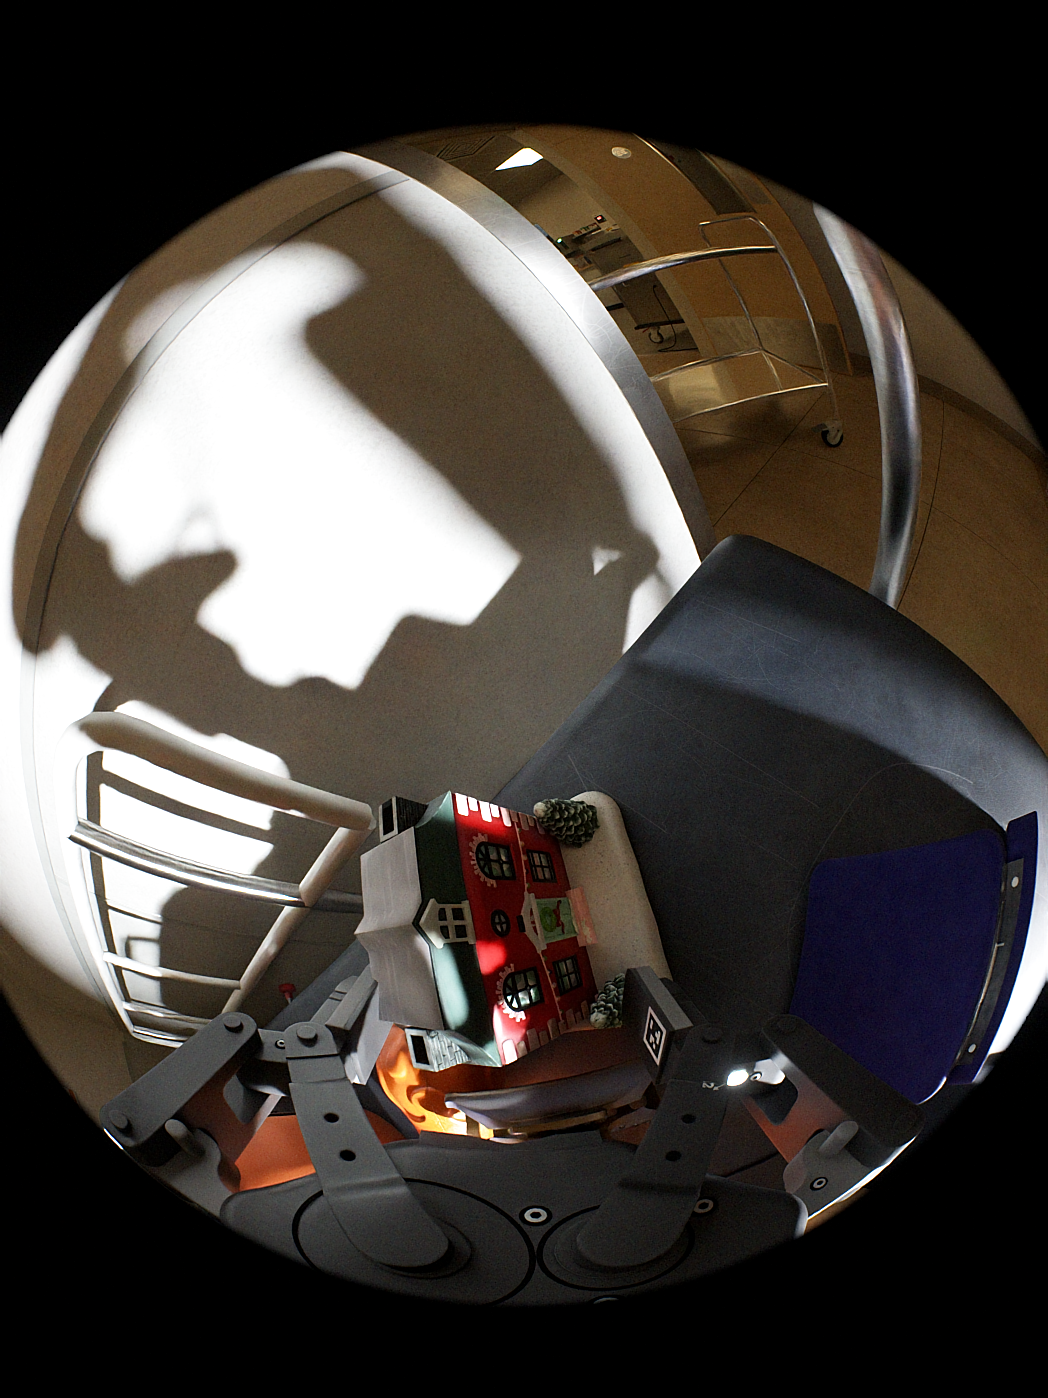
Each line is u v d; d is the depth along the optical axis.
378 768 0.374
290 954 0.501
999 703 0.057
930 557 0.459
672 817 0.146
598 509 0.322
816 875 0.094
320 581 0.242
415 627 0.307
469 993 0.078
